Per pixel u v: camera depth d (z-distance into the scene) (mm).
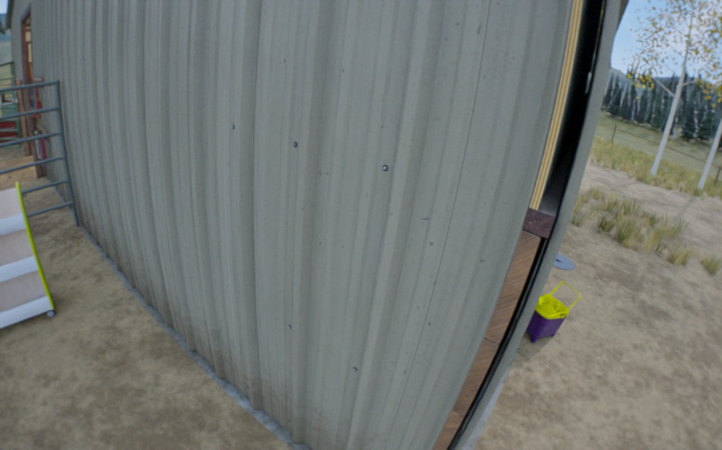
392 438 1160
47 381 1540
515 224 698
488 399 830
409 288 929
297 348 1270
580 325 2627
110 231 2471
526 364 2207
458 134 729
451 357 909
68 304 2158
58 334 1880
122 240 2302
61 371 1634
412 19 708
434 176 797
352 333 1107
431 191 812
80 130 2472
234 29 1042
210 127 1253
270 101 1036
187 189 1483
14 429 1207
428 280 881
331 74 879
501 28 608
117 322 2120
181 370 1880
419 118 753
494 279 772
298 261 1114
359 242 979
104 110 1903
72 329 1955
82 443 1291
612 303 2957
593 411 1800
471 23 635
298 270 1127
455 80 697
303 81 939
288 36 917
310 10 854
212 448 1469
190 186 1463
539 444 1613
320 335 1206
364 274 1009
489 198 729
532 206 646
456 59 683
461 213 783
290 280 1220
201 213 1436
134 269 2357
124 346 1945
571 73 551
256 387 1638
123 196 2099
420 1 654
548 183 754
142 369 1819
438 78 720
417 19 672
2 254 1724
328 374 1261
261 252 1268
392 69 776
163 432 1485
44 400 1426
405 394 1054
